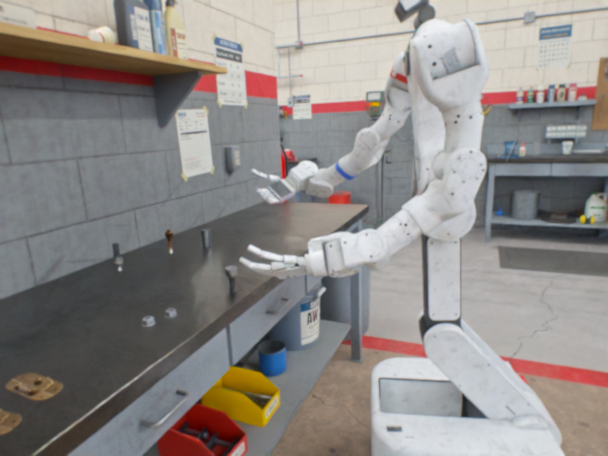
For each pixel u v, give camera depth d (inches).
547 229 190.83
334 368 90.13
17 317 38.69
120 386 27.48
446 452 46.90
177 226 69.53
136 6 50.82
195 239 64.05
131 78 58.68
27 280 46.67
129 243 60.10
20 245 45.72
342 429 71.95
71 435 23.93
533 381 82.99
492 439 48.28
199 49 72.14
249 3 86.22
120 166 57.79
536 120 182.38
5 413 25.06
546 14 171.42
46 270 48.67
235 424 56.00
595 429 69.65
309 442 69.29
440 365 50.92
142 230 62.30
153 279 47.30
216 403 63.02
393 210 216.06
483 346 55.96
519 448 46.81
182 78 60.43
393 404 61.92
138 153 60.69
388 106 56.90
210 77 75.48
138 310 39.17
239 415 61.78
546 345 95.84
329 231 65.68
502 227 197.94
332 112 216.14
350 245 39.16
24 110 45.27
